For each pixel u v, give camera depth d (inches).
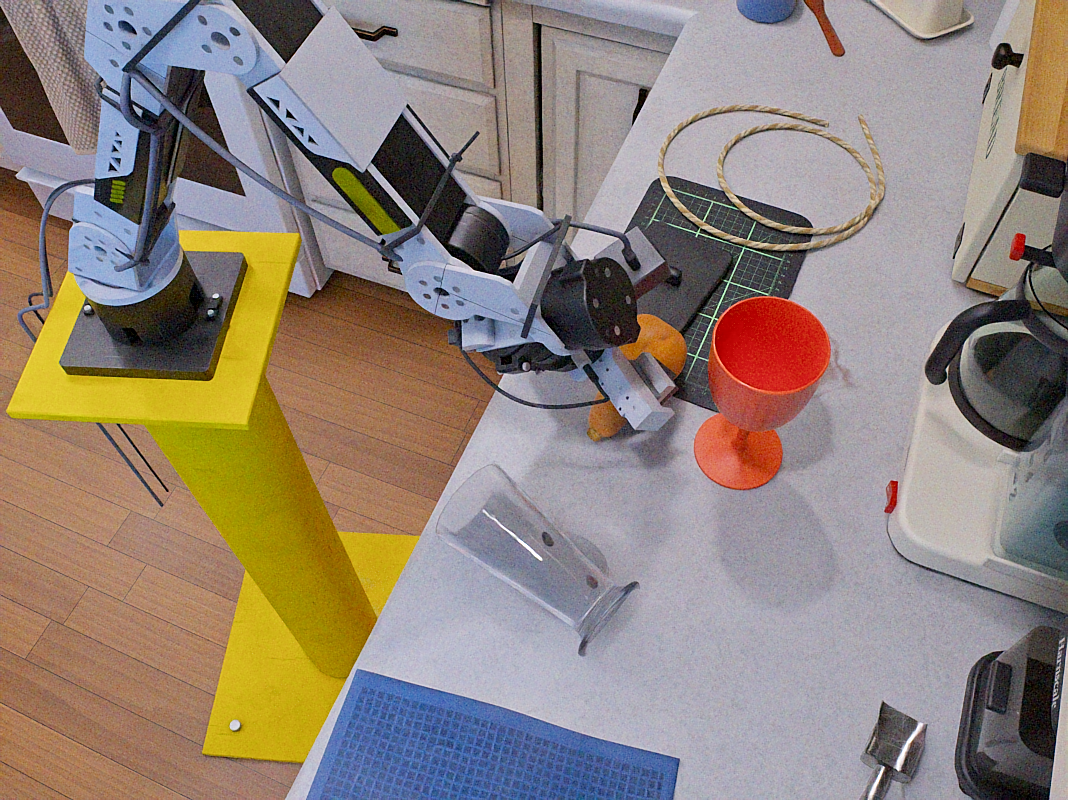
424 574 29.69
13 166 85.21
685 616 28.74
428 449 73.95
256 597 66.78
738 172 39.49
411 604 29.14
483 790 25.94
